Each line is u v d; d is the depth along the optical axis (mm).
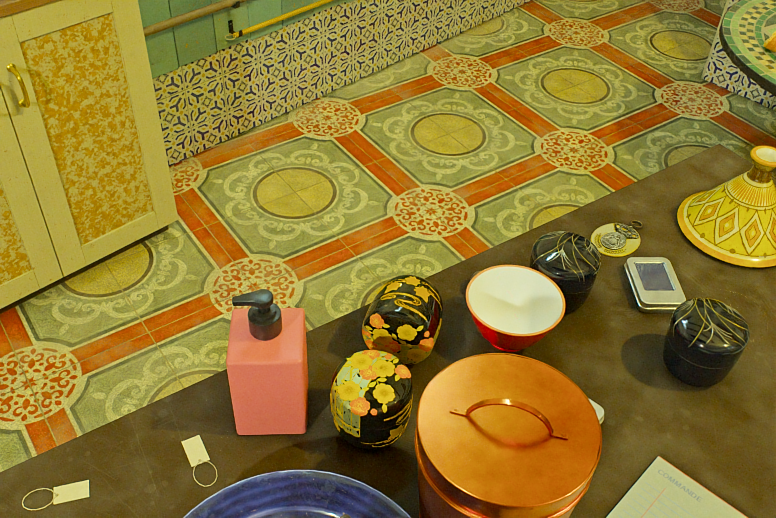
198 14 2506
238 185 2757
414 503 843
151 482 851
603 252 1138
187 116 2761
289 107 3089
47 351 2197
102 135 2159
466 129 3052
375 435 852
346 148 2936
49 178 2103
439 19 3459
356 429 848
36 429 2013
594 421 730
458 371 767
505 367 773
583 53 3515
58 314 2297
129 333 2254
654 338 1024
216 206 2671
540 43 3568
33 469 858
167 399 930
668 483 864
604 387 964
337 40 3084
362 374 854
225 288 2395
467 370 768
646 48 3567
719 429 925
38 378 2129
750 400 957
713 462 892
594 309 1058
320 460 877
